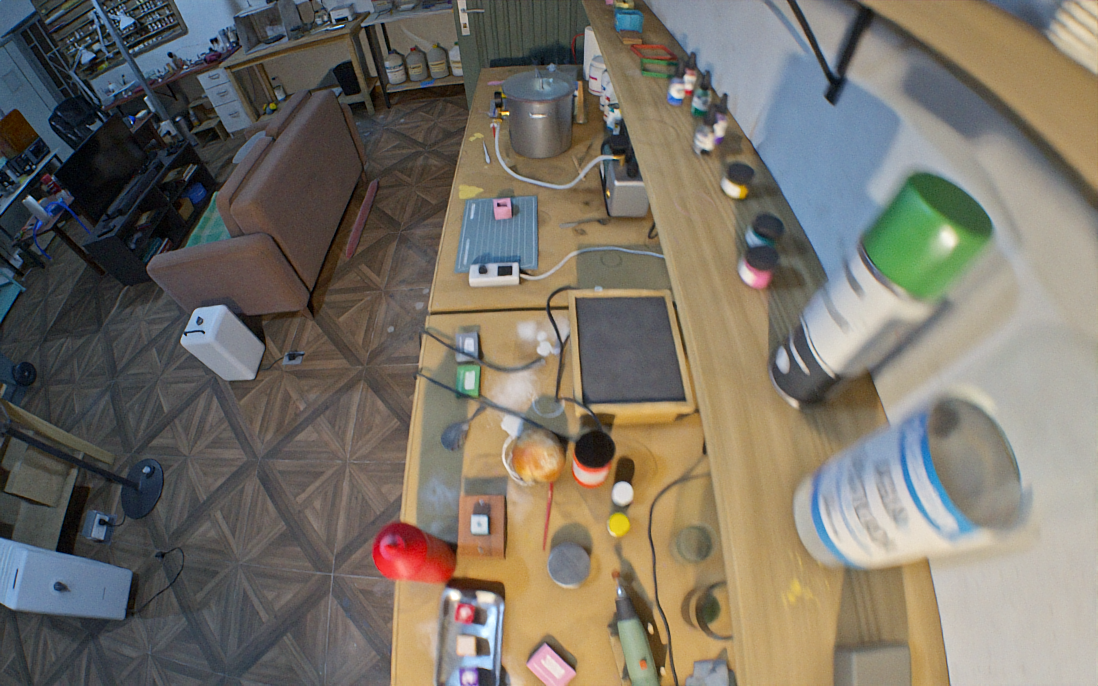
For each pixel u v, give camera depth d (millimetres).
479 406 824
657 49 725
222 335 1594
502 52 1990
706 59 642
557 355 870
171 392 1837
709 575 663
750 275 381
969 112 194
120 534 1458
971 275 224
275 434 1720
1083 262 136
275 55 2501
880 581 258
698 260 412
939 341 261
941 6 74
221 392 1831
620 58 690
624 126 962
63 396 1840
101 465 1624
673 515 716
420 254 2226
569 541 699
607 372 742
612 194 987
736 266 408
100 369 1930
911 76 236
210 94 2764
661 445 779
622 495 700
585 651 611
